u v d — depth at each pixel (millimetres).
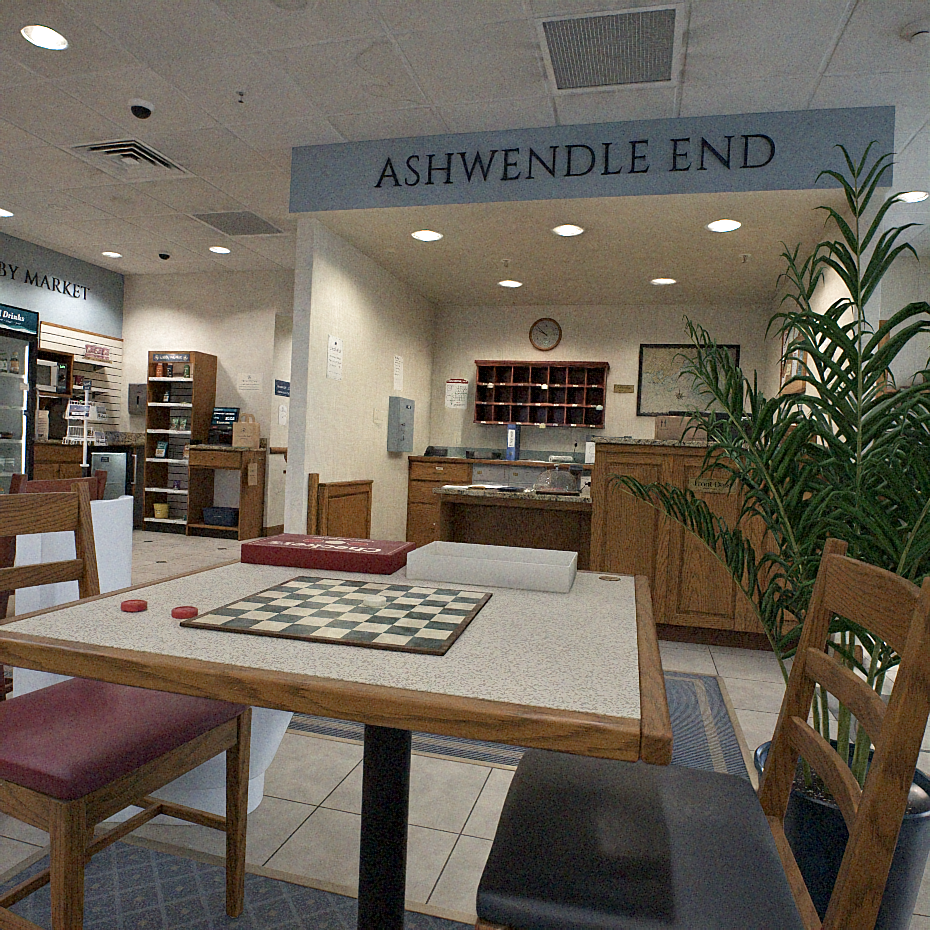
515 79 3109
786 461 1213
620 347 5961
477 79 3125
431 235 4335
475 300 6058
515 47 2856
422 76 3119
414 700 625
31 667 728
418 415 6071
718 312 5749
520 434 6198
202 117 3600
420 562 1196
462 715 613
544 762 1082
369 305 4877
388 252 4674
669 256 4457
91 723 1137
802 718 1020
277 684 657
